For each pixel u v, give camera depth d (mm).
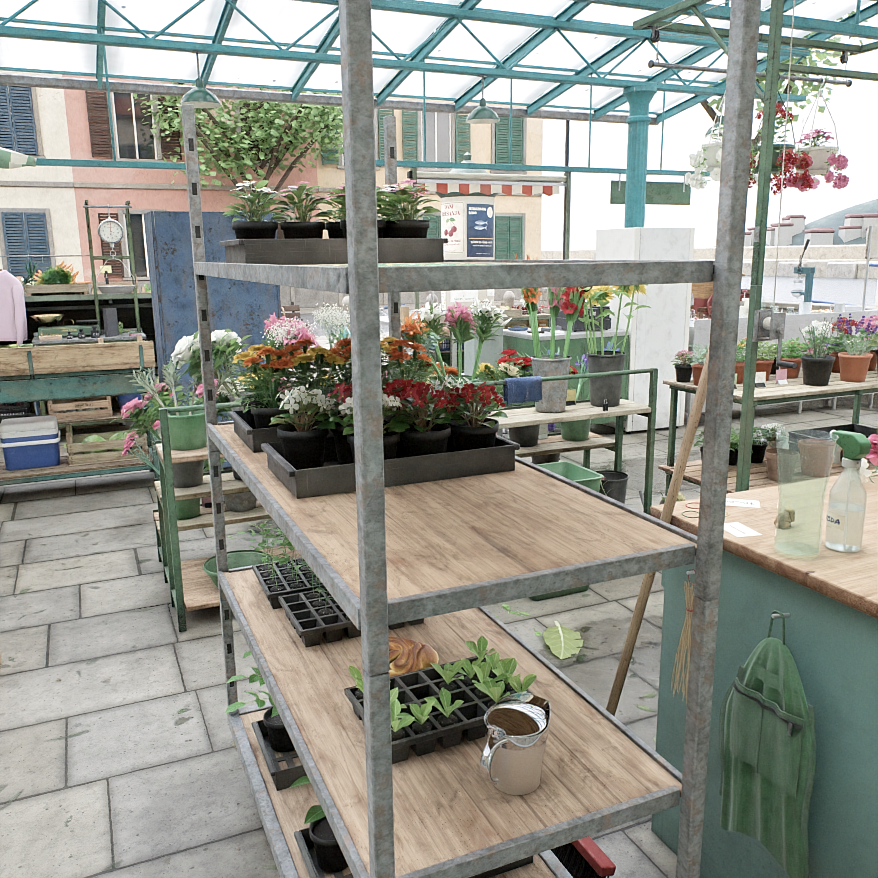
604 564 1165
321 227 1916
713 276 1163
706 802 1958
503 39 8803
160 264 5237
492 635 1877
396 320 2331
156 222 5177
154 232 5184
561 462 3847
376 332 927
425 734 1411
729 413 1166
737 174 1086
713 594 1225
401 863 1178
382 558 988
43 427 5229
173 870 2060
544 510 1423
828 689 1587
